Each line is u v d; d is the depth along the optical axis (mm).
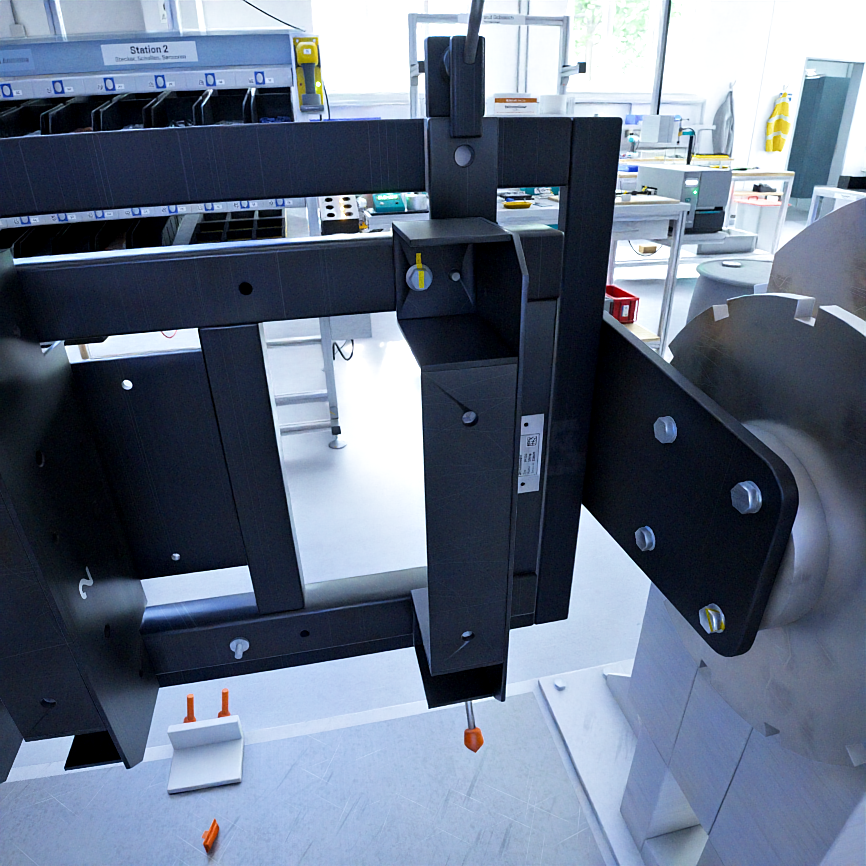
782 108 7257
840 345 380
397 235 467
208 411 557
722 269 2232
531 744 1016
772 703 481
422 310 499
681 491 508
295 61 1910
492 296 459
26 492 407
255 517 570
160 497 588
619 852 839
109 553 544
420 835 883
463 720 1063
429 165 490
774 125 7371
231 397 511
